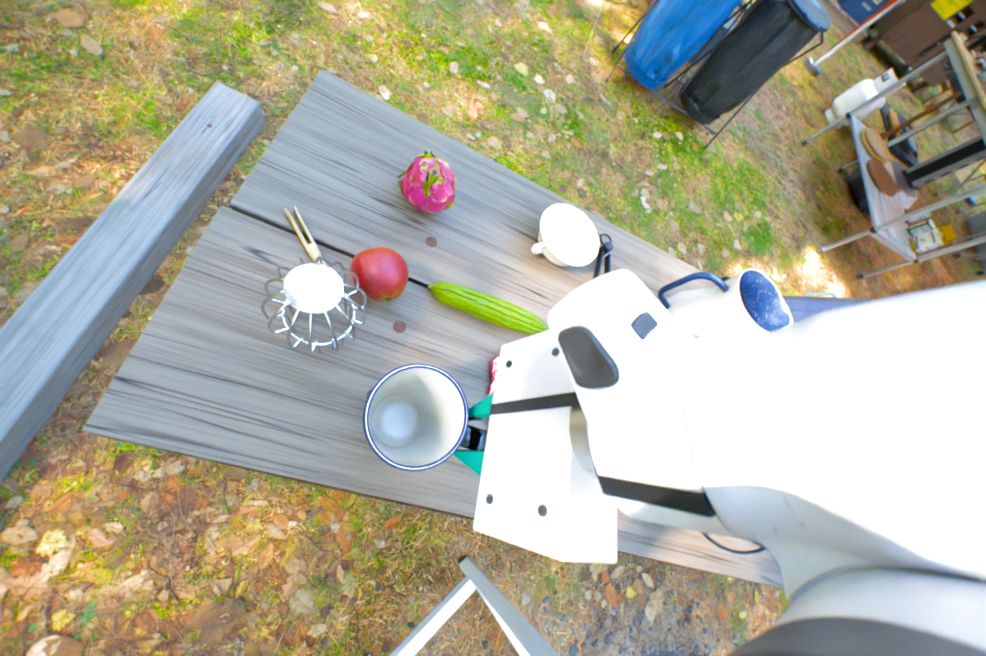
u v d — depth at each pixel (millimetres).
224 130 1112
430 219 507
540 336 249
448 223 517
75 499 833
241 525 932
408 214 496
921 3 3963
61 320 845
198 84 1207
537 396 228
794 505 111
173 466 913
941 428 84
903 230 2372
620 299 165
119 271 913
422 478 408
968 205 4253
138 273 955
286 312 403
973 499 81
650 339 160
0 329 803
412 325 454
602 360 149
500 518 213
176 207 1004
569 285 570
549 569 1201
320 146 475
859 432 94
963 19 3987
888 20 4239
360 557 1011
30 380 798
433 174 404
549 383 223
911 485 88
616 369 145
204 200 1102
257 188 429
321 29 1458
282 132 460
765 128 2761
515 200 577
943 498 84
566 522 177
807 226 2572
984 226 3902
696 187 2177
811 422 104
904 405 89
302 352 398
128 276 925
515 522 202
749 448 117
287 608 920
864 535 100
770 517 118
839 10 4152
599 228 633
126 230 943
